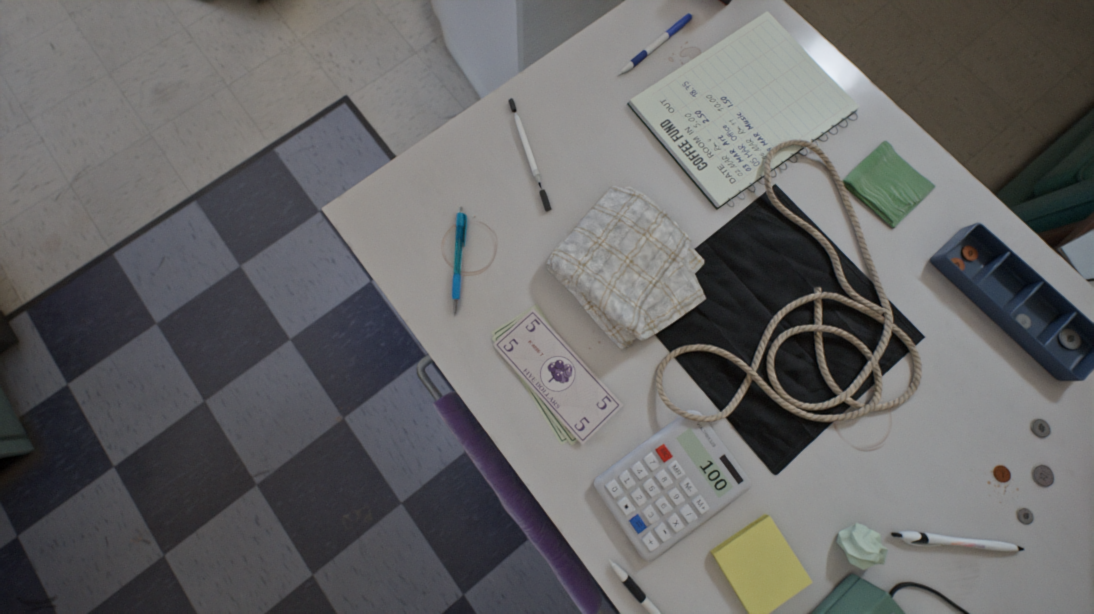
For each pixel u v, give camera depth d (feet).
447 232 1.715
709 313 1.646
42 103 4.734
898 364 1.613
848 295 1.663
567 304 1.657
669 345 1.622
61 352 4.184
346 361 4.173
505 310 1.651
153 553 3.826
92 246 4.403
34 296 4.296
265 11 4.983
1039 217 3.037
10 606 3.740
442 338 1.629
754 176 1.735
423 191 1.750
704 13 1.926
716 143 1.764
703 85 1.819
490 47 3.617
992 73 4.836
